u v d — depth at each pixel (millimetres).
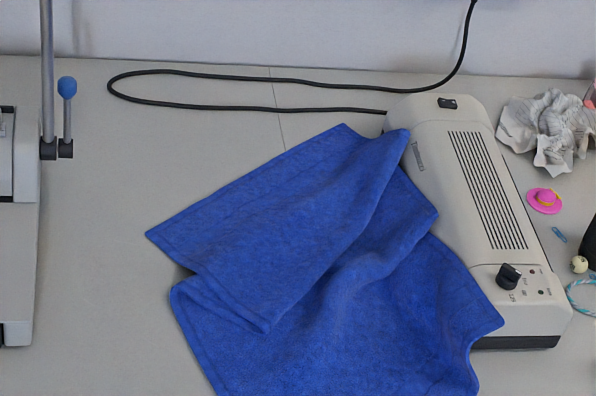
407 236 1140
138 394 994
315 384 1030
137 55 1388
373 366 1063
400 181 1221
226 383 1015
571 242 1262
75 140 1244
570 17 1455
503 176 1198
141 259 1122
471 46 1466
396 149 1233
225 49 1403
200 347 1042
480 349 1110
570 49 1499
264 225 1169
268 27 1387
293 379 1027
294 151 1293
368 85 1420
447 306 1059
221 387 1011
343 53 1439
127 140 1260
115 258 1116
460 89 1461
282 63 1435
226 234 1158
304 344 1047
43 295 1063
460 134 1240
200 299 1079
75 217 1151
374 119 1376
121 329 1047
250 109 1340
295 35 1404
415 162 1224
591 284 1213
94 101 1304
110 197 1183
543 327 1086
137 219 1165
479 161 1208
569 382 1098
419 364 1075
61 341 1024
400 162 1257
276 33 1396
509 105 1444
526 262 1095
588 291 1204
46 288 1070
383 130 1318
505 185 1185
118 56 1384
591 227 1210
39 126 1111
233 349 1047
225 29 1379
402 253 1132
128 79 1349
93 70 1350
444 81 1426
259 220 1176
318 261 1138
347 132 1339
